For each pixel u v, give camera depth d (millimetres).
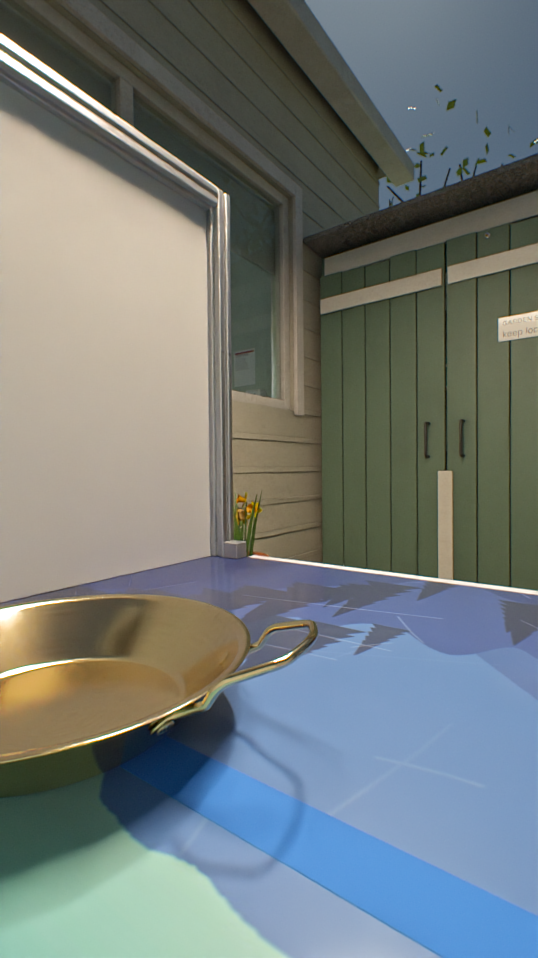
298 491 2230
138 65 1464
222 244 797
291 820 199
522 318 1739
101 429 642
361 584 605
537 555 1729
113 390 657
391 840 188
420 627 439
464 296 1863
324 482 2266
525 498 1749
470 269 1835
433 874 172
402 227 2080
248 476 1927
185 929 153
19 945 148
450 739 258
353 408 2165
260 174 2011
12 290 546
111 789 220
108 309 650
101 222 641
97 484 637
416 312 1988
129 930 152
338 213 2530
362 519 2149
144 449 701
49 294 582
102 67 1418
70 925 154
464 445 1875
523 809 204
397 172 2902
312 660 366
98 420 638
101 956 144
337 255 2223
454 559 1907
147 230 705
